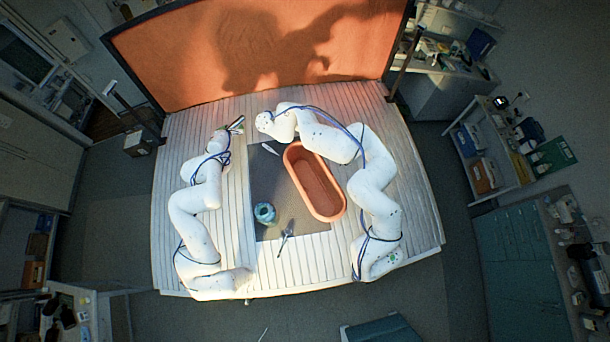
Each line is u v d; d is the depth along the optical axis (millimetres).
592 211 601
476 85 1407
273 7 708
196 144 1078
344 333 1287
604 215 525
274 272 814
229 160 812
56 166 1511
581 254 539
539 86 908
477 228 1543
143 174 1946
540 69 855
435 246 822
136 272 1500
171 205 489
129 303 1352
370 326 1166
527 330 727
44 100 1503
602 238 525
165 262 820
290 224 895
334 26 846
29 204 1193
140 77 836
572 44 568
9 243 969
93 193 1854
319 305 1442
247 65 1010
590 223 597
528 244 874
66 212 1697
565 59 644
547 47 740
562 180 827
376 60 1087
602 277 435
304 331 1347
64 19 667
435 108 1795
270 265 827
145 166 1987
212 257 512
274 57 1001
